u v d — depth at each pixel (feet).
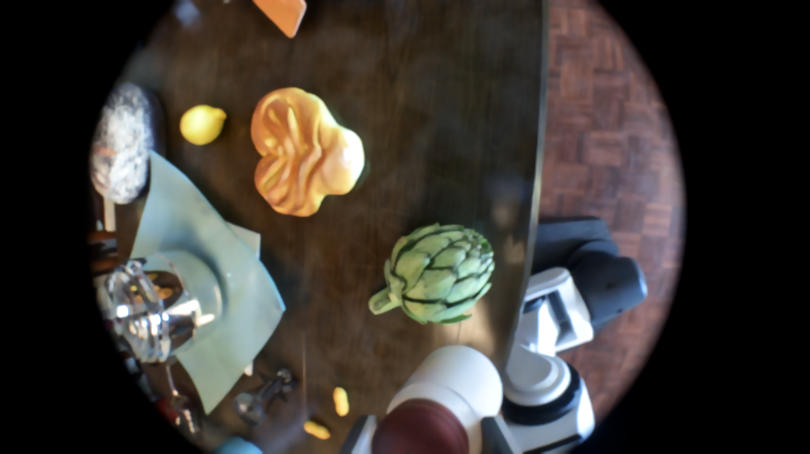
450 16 0.853
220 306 1.266
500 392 0.532
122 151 1.169
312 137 0.907
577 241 2.457
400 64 0.928
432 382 0.390
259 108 0.966
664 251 2.590
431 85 0.904
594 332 2.474
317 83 1.041
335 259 1.105
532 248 0.866
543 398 1.122
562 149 2.878
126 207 1.626
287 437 1.358
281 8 0.927
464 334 0.966
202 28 1.223
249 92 1.156
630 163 2.647
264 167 0.978
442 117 0.905
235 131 1.205
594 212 2.837
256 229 1.226
